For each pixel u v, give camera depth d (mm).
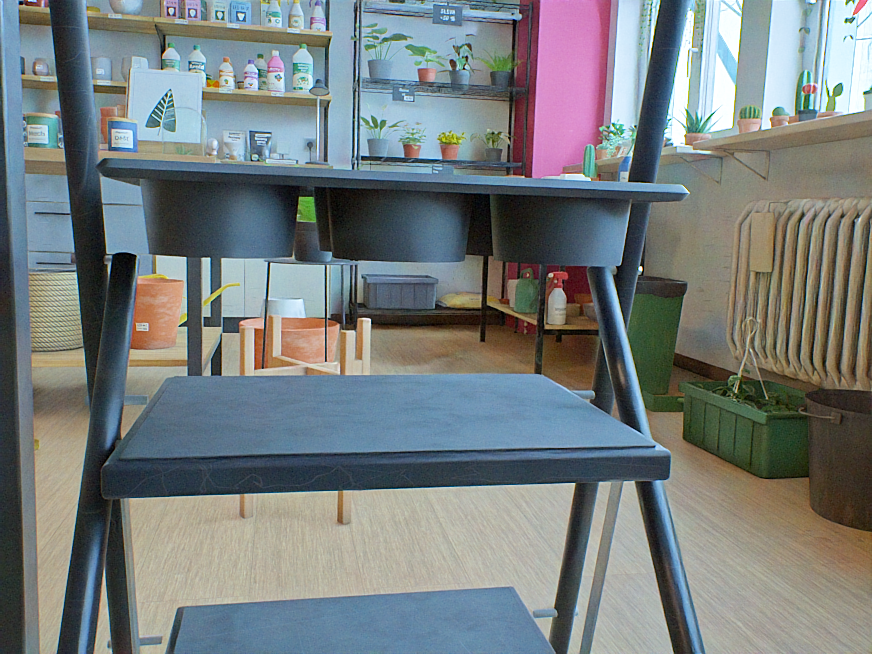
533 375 719
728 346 3163
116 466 433
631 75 4283
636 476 492
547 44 4277
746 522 1677
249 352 1565
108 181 3894
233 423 519
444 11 4202
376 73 4304
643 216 633
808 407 1746
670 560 527
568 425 541
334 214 490
